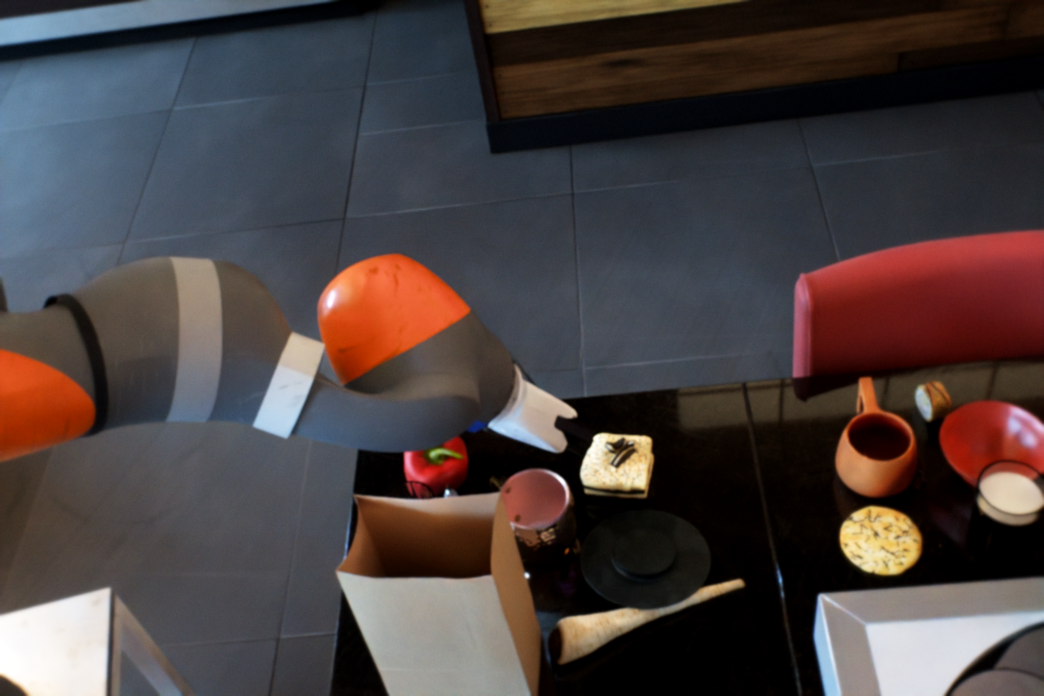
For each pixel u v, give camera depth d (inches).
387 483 56.42
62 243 120.11
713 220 108.16
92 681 52.79
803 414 55.68
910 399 55.38
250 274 36.48
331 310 38.21
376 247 112.44
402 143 123.59
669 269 104.52
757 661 47.35
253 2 140.18
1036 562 48.60
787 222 106.53
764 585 49.68
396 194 117.72
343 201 118.17
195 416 35.78
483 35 109.70
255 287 35.89
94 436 100.47
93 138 132.92
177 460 97.22
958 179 107.22
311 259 112.63
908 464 50.29
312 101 131.63
